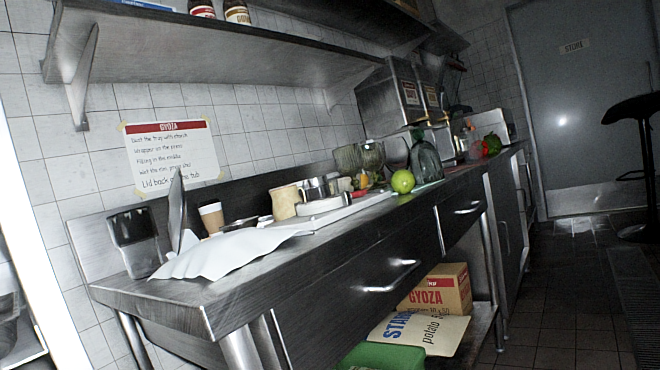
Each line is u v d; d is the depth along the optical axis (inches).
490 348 52.22
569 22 92.70
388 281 21.77
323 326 16.59
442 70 109.56
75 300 25.80
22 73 23.56
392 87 54.31
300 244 18.06
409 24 65.76
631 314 47.17
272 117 46.15
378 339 43.27
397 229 22.39
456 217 33.50
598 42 89.45
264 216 40.62
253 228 19.49
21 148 23.43
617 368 37.83
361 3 52.32
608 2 84.39
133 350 27.16
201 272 14.95
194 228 34.50
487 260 47.61
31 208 8.57
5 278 21.97
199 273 14.96
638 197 94.28
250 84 43.22
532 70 104.38
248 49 32.08
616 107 67.00
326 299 16.96
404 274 20.56
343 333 17.74
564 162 106.54
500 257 48.83
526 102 104.77
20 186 8.37
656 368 35.24
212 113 38.58
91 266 26.22
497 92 109.94
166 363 31.47
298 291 14.90
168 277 17.93
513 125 82.86
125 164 30.29
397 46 78.52
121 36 22.37
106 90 29.08
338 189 47.35
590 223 95.32
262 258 16.92
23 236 8.34
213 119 38.65
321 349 16.31
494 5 101.20
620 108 66.54
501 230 51.51
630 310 48.23
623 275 59.49
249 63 35.86
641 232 73.83
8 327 8.87
